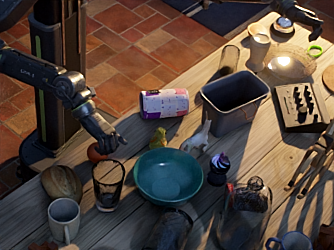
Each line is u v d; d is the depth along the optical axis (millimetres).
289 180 1873
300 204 1812
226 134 1987
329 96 2171
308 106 2051
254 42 2054
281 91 2114
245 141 1967
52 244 1523
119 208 1732
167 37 3539
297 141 1993
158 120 1991
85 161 1838
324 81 2201
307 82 2205
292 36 2389
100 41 3448
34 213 1690
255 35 2076
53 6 2026
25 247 1613
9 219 1667
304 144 1987
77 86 1560
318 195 1844
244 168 1887
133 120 1979
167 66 3364
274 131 2013
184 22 3657
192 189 1774
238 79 1989
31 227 1657
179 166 1826
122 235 1671
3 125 2929
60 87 1544
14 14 1646
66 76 1548
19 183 2703
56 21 2079
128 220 1707
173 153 1817
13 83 3137
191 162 1800
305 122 2004
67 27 2148
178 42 3518
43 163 2473
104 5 3690
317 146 1751
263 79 2190
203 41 3549
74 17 2159
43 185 1702
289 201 1816
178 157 1819
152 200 1691
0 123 2938
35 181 1766
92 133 1563
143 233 1683
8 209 1690
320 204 1821
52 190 1672
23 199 1718
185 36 3564
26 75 1586
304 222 1768
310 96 2058
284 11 1840
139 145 1906
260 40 2062
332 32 3749
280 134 2007
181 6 3759
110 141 1584
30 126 2944
